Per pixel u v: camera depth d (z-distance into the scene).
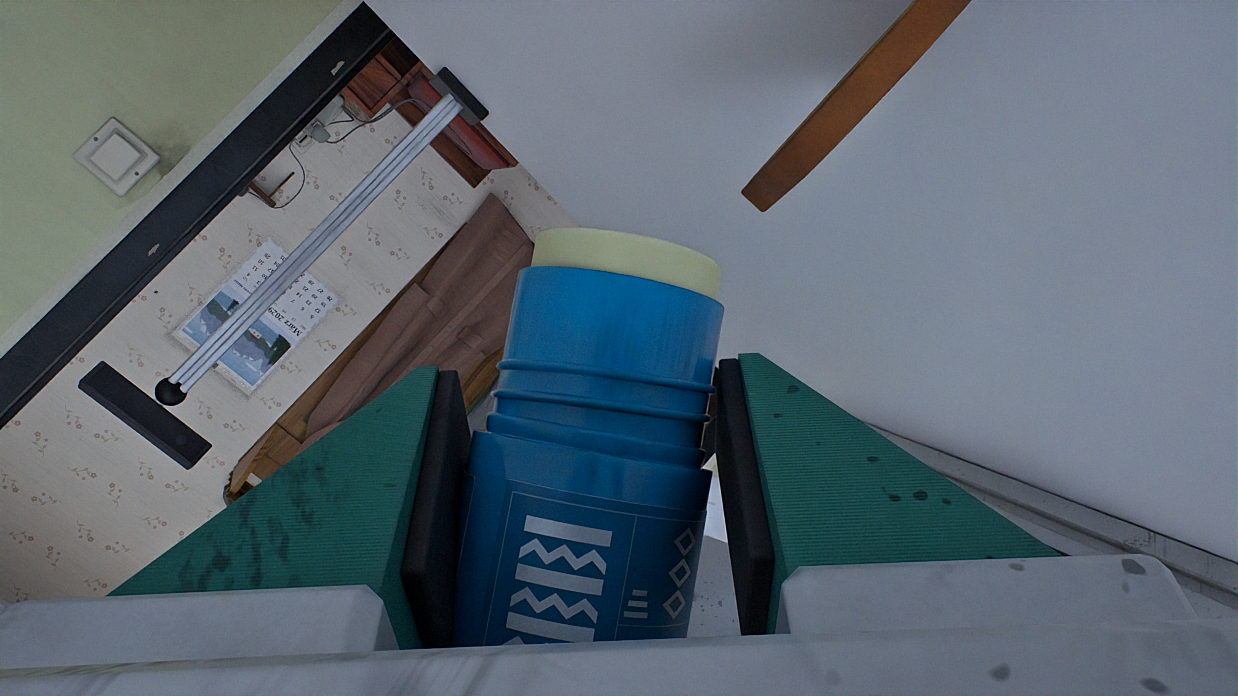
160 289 2.943
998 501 0.656
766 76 0.444
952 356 0.555
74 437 2.930
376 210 3.128
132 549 3.043
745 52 0.440
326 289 3.112
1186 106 0.275
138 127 1.319
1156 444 0.459
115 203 1.325
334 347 3.155
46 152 1.286
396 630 0.074
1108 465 0.520
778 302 0.721
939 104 0.361
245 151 1.362
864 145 0.429
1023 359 0.489
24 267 1.300
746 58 0.444
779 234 0.600
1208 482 0.452
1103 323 0.404
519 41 0.668
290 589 0.068
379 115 2.948
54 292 1.319
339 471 0.082
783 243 0.608
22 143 1.275
